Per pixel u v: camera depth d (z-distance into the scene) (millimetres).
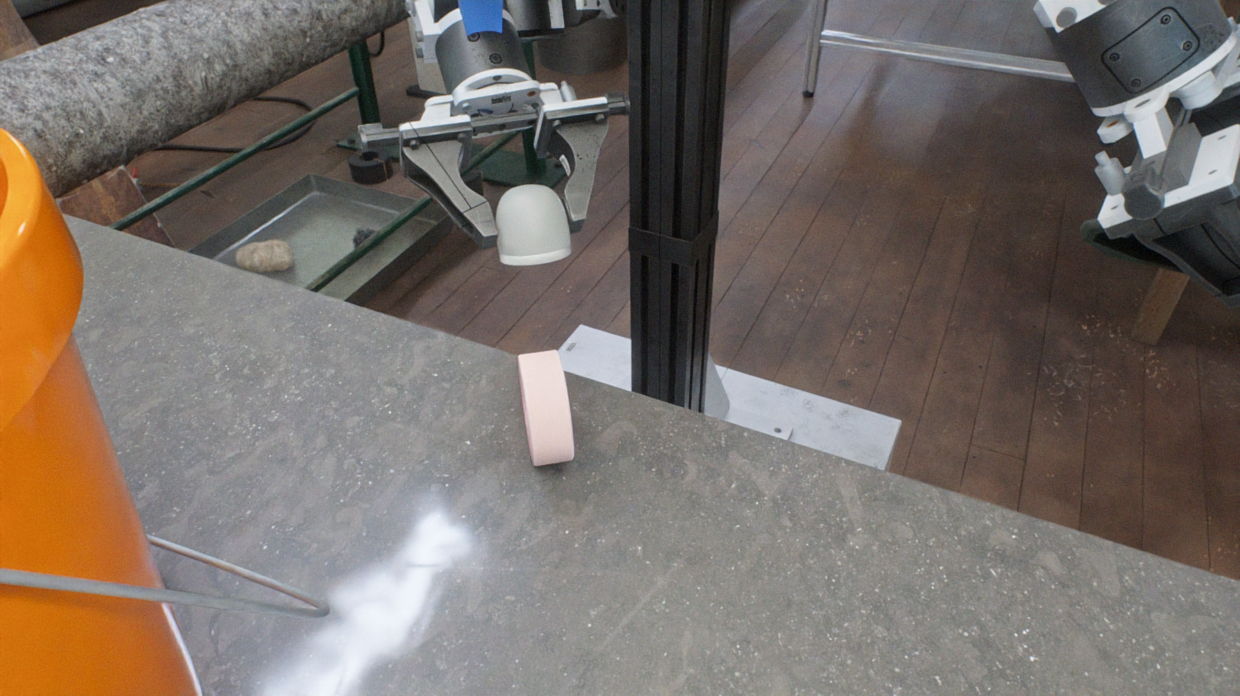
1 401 219
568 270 2139
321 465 540
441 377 603
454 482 527
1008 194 2393
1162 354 1847
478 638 443
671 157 691
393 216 2351
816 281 2082
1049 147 2608
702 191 719
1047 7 341
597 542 489
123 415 579
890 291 2044
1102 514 1513
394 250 2217
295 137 2731
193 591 469
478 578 472
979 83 2993
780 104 2888
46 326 238
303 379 604
